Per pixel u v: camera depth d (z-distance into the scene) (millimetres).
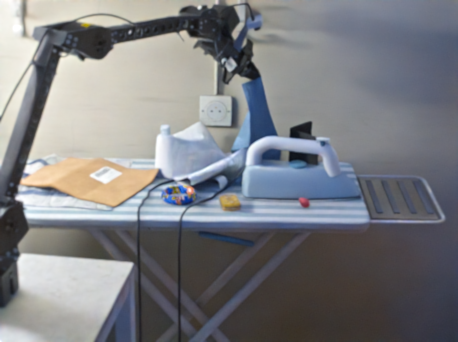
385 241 2569
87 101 2409
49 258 1889
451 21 2333
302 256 2585
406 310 2654
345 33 2343
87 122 2431
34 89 1706
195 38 2156
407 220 2141
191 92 2401
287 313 2656
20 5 2307
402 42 2353
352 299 2639
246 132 2250
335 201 2175
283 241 2567
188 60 2368
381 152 2467
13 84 2390
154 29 2005
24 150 1706
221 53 2165
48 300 1730
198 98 2407
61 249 2573
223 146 2458
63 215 2073
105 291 1767
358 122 2435
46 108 2415
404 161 2478
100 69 2376
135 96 2404
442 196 2517
